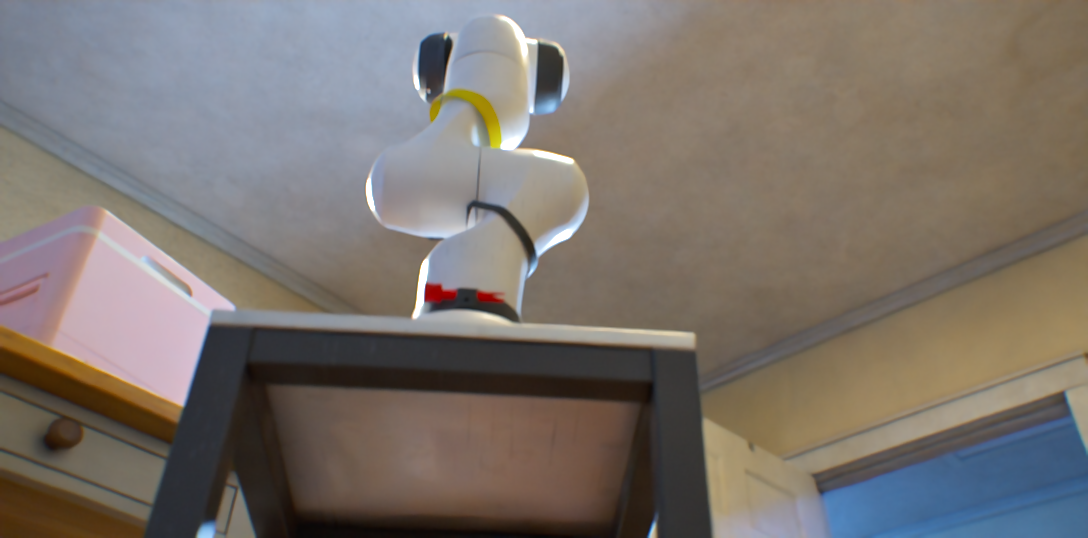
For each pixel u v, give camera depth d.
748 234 3.780
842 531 5.504
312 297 4.056
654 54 3.173
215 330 0.857
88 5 3.101
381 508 1.102
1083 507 4.966
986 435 3.615
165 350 1.303
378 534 1.127
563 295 4.072
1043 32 3.104
